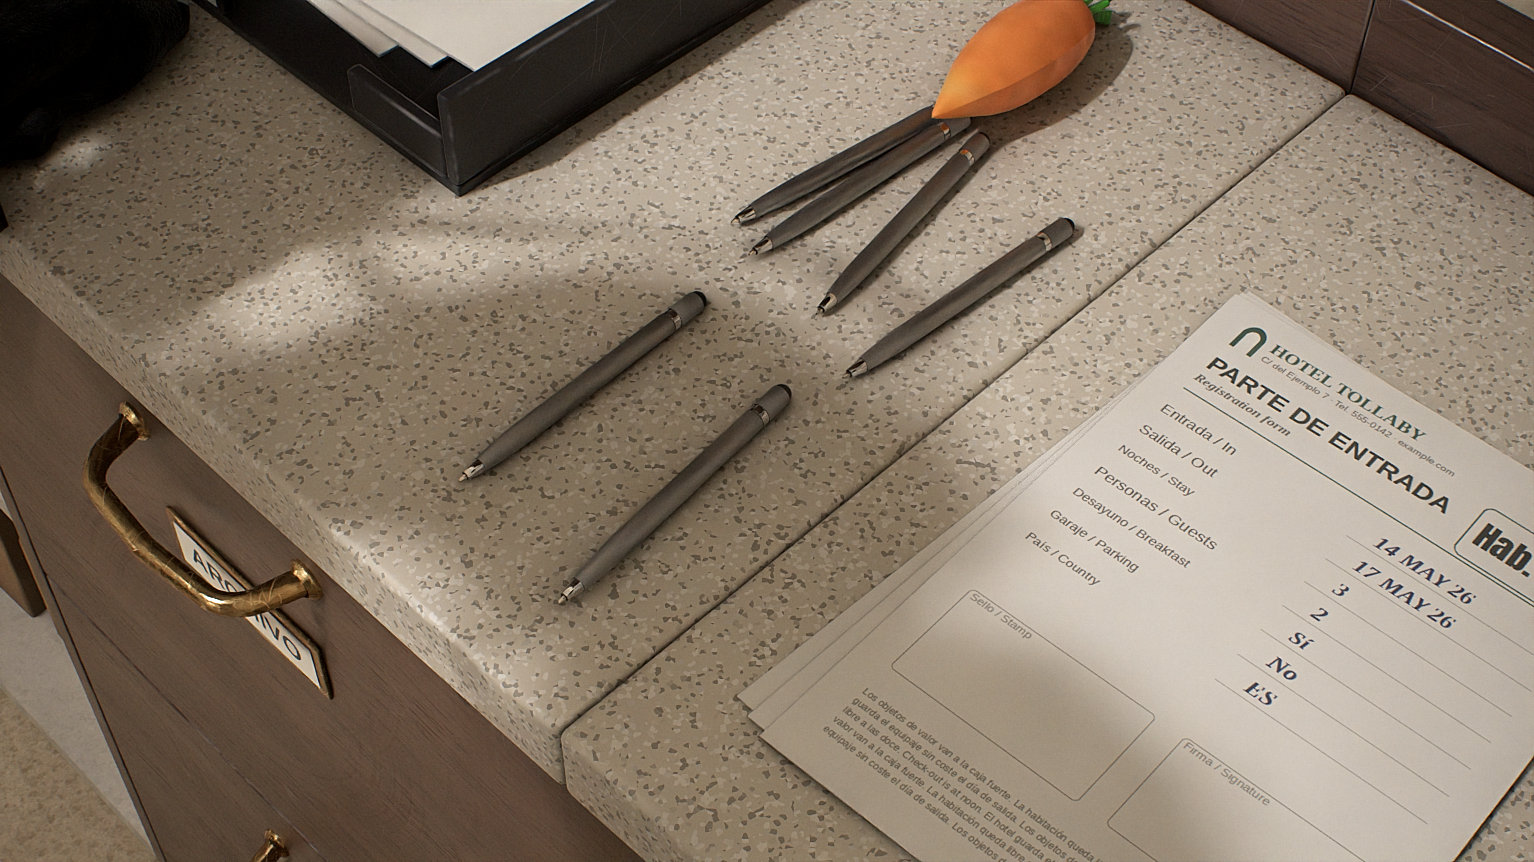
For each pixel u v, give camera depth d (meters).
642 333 0.852
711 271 0.889
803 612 0.775
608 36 0.930
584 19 0.912
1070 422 0.836
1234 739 0.737
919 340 0.864
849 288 0.875
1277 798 0.722
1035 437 0.831
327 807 1.111
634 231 0.904
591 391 0.838
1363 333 0.869
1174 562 0.788
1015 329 0.868
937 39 0.990
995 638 0.765
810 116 0.953
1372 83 0.960
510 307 0.874
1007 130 0.949
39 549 1.285
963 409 0.840
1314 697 0.749
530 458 0.821
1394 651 0.762
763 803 0.723
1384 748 0.735
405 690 0.890
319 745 1.049
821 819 0.719
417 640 0.795
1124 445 0.825
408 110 0.909
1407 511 0.804
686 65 0.976
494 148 0.915
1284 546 0.793
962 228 0.907
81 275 0.885
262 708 1.092
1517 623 0.770
